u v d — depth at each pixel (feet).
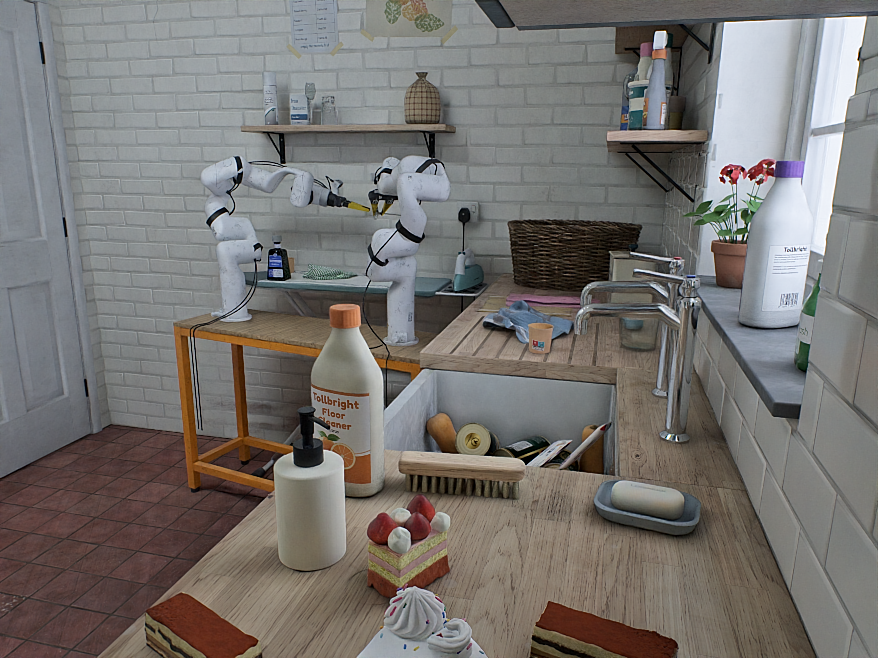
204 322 8.425
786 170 3.140
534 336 5.029
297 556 2.285
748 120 4.659
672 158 7.591
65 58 9.893
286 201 9.555
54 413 10.153
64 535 7.929
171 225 10.121
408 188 6.637
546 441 4.849
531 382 4.907
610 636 1.816
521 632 2.006
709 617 2.081
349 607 2.112
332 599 2.151
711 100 4.975
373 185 9.183
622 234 7.449
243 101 9.357
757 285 3.230
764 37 4.515
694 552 2.436
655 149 7.006
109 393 11.191
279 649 1.925
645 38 7.041
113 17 9.536
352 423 2.717
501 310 5.792
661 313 3.300
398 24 8.570
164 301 10.478
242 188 9.682
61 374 10.280
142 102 9.744
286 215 9.620
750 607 2.131
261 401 10.491
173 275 10.336
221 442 10.658
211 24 9.202
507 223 8.020
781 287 3.215
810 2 1.535
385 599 2.153
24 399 9.607
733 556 2.413
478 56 8.430
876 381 1.624
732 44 4.572
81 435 10.718
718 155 4.759
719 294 4.193
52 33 9.637
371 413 2.719
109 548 7.670
